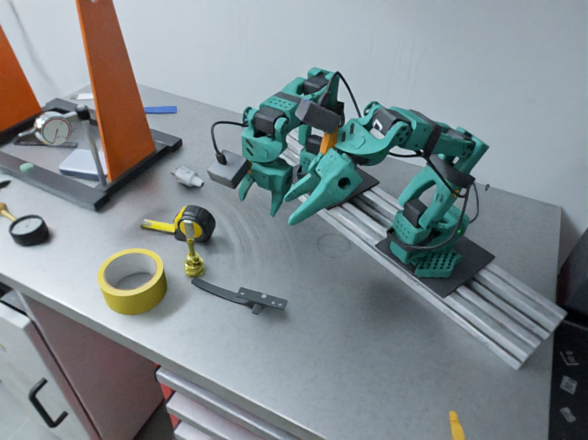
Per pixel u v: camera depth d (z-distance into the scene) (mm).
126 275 759
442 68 903
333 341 683
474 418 603
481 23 825
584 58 787
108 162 888
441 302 726
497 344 672
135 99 899
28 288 741
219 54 1125
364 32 930
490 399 624
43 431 1413
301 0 950
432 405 614
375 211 891
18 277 749
